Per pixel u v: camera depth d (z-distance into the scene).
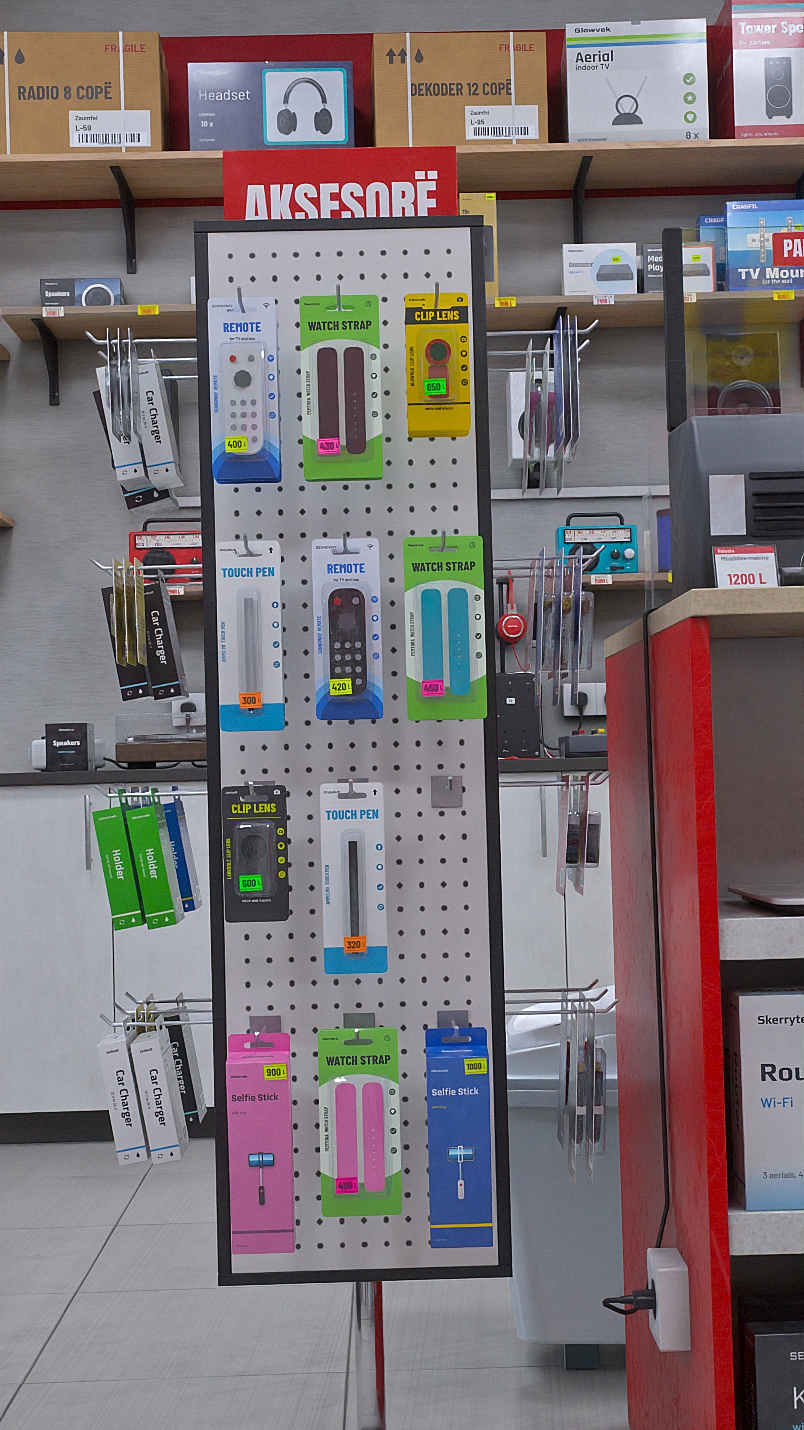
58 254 4.938
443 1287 3.093
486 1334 2.836
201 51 4.957
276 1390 2.607
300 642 1.968
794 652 2.113
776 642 2.113
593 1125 1.974
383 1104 1.861
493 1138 1.956
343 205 2.126
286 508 1.971
